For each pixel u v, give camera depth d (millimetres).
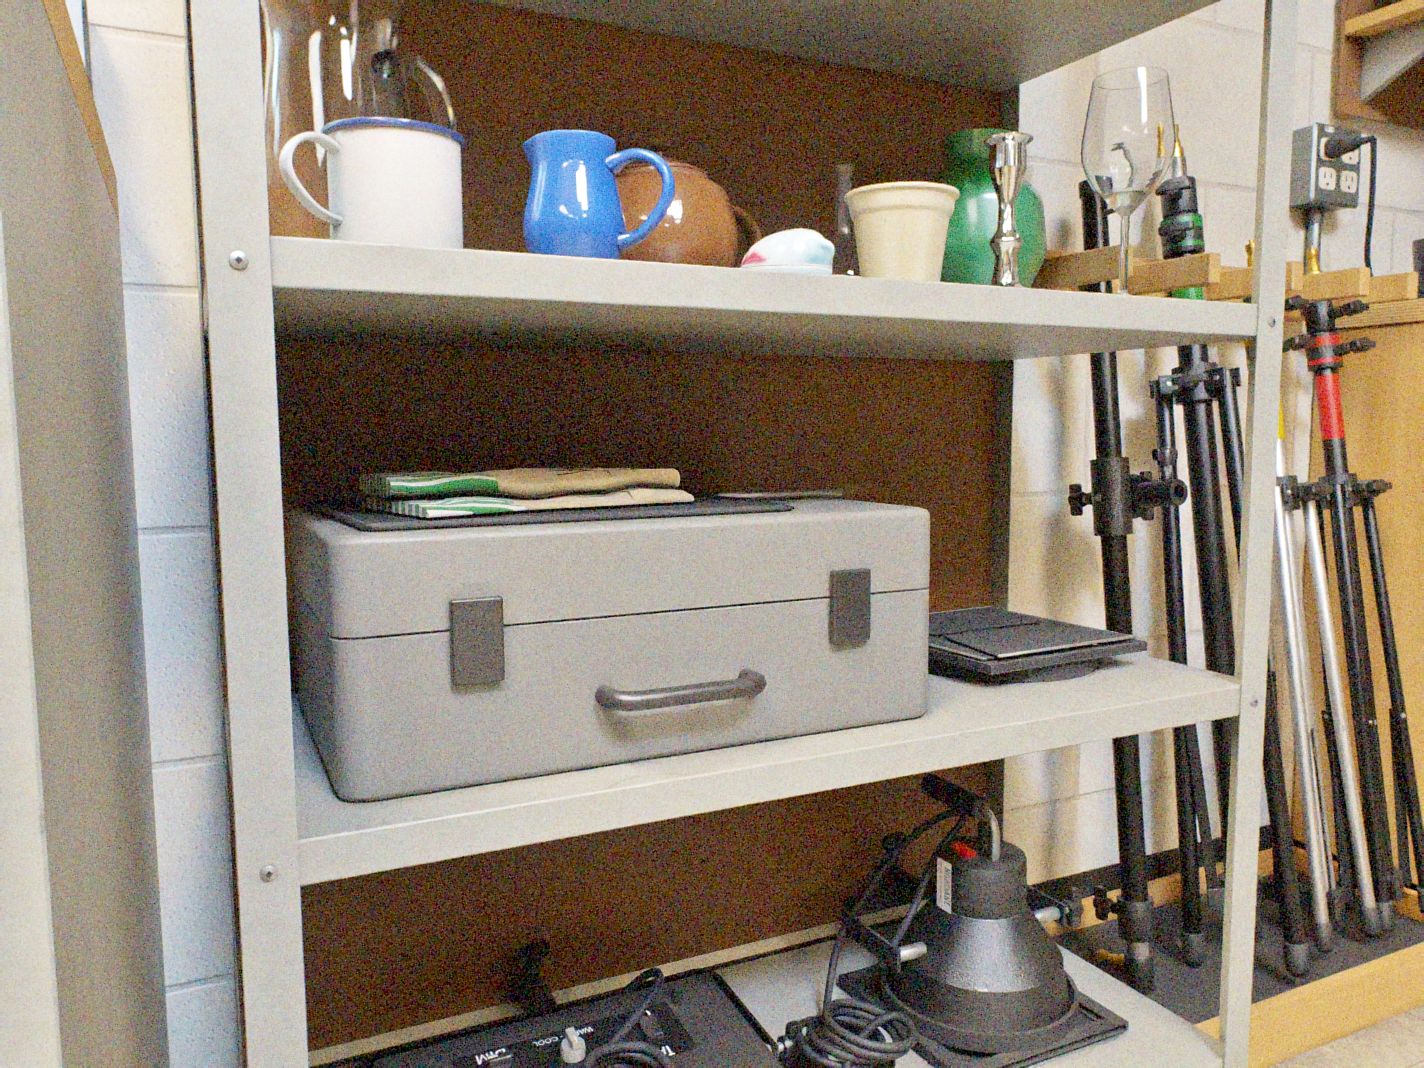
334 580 654
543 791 692
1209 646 1293
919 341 968
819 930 1246
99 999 422
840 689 820
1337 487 1383
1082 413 1357
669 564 746
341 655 658
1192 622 1482
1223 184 1433
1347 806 1340
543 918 1079
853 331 863
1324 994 1188
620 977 1136
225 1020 962
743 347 1030
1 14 310
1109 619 1241
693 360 1098
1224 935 1025
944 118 1210
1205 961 1308
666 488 881
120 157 868
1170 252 1302
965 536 1276
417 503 741
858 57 1120
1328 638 1346
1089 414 1362
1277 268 931
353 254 596
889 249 854
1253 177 1458
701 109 1077
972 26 1035
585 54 1020
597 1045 932
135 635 782
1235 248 1454
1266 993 1233
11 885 305
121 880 551
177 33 878
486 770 700
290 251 582
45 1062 312
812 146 1138
